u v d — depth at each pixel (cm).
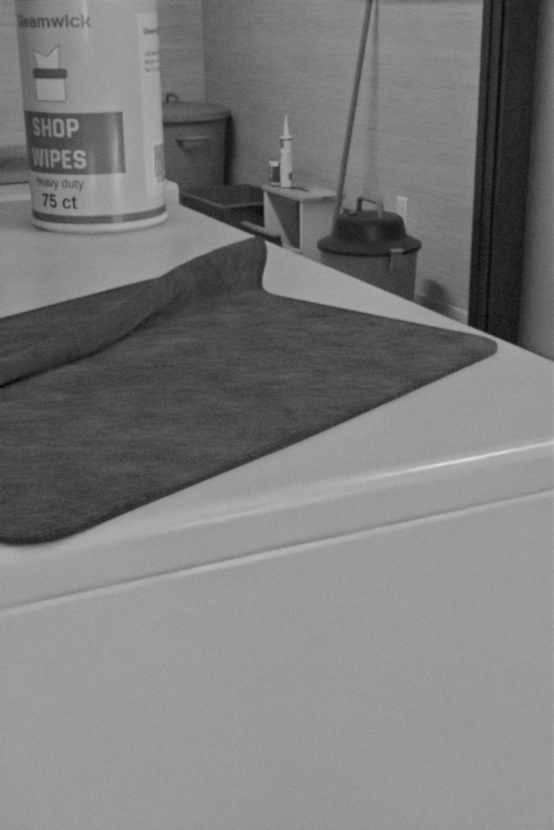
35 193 85.6
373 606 42.4
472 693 46.0
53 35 79.9
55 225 84.9
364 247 381.2
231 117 559.3
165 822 41.5
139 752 40.0
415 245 387.9
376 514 41.1
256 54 521.6
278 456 42.5
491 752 47.5
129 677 38.9
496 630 45.4
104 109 81.5
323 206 454.2
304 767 43.4
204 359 53.3
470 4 367.0
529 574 45.2
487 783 48.0
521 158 368.4
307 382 49.9
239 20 533.0
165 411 46.6
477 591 44.4
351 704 43.4
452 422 45.7
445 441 43.7
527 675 47.0
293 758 43.1
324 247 388.2
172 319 59.9
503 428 44.9
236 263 62.9
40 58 81.0
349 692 43.2
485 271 380.3
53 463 41.4
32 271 72.8
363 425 45.5
